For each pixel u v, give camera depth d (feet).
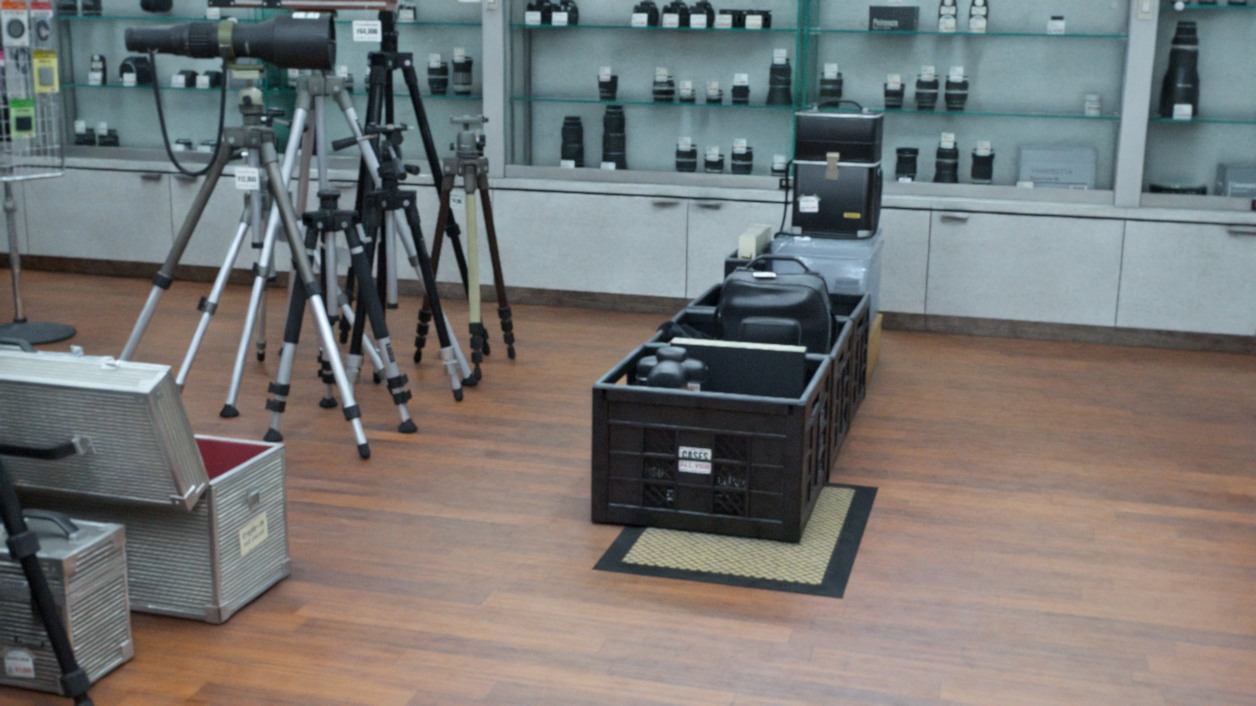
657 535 9.637
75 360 7.634
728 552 9.354
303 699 7.327
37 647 7.286
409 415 12.429
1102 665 7.846
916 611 8.517
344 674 7.607
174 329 15.556
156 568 8.215
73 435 7.675
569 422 12.291
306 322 15.995
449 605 8.502
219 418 12.254
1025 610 8.555
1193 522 10.087
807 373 10.547
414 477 10.798
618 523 9.841
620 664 7.771
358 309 12.393
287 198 11.394
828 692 7.487
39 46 14.827
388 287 12.678
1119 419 12.634
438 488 10.560
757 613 8.455
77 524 7.592
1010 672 7.746
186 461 7.715
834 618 8.401
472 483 10.682
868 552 9.436
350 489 10.510
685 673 7.677
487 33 16.423
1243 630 8.321
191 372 13.761
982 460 11.416
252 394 13.020
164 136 11.403
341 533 9.633
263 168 12.652
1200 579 9.066
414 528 9.745
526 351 14.802
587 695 7.415
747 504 9.533
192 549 8.112
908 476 10.995
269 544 8.639
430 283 12.624
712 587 8.825
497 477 10.827
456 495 10.415
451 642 8.008
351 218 11.590
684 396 9.475
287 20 11.244
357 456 11.279
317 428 12.007
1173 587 8.933
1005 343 15.486
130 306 16.694
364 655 7.832
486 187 13.814
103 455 7.707
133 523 8.187
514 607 8.488
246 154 12.710
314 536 9.571
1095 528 9.940
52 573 7.146
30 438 7.785
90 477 7.844
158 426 7.450
